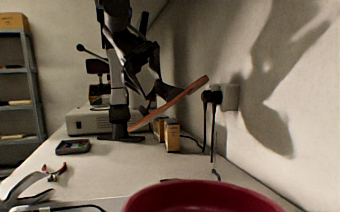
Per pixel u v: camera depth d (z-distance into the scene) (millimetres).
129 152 871
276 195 521
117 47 646
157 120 971
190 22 1014
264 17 542
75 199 540
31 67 3134
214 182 278
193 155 809
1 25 2729
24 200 506
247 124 643
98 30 3109
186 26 1068
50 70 3171
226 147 774
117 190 576
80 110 1271
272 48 523
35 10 2964
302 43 442
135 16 1586
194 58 1000
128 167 723
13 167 3362
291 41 468
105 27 645
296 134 473
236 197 268
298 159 473
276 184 544
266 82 552
